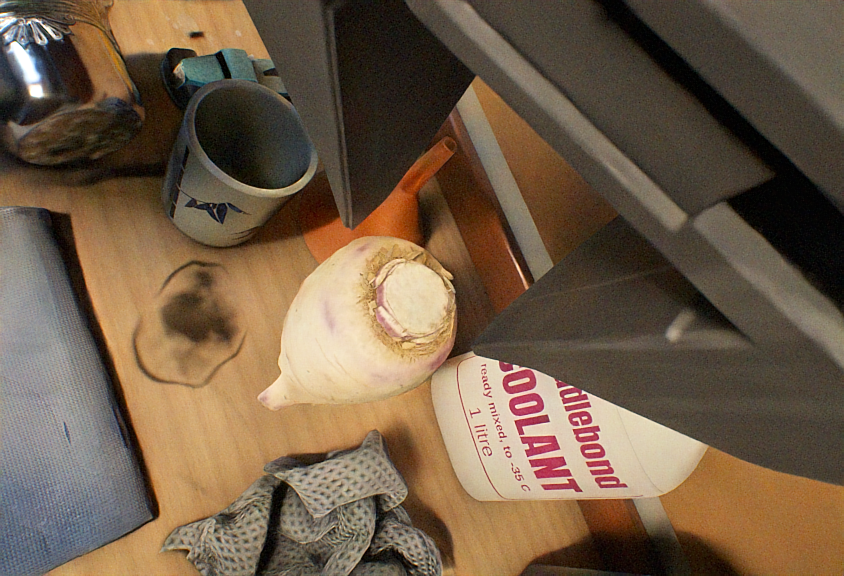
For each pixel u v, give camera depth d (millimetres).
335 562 290
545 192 428
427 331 243
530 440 337
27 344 260
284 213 393
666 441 278
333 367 238
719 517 383
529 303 99
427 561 323
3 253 267
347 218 108
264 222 323
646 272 64
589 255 92
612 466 295
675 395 55
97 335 292
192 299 329
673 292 54
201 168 267
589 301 73
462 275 487
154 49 375
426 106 90
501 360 100
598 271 81
